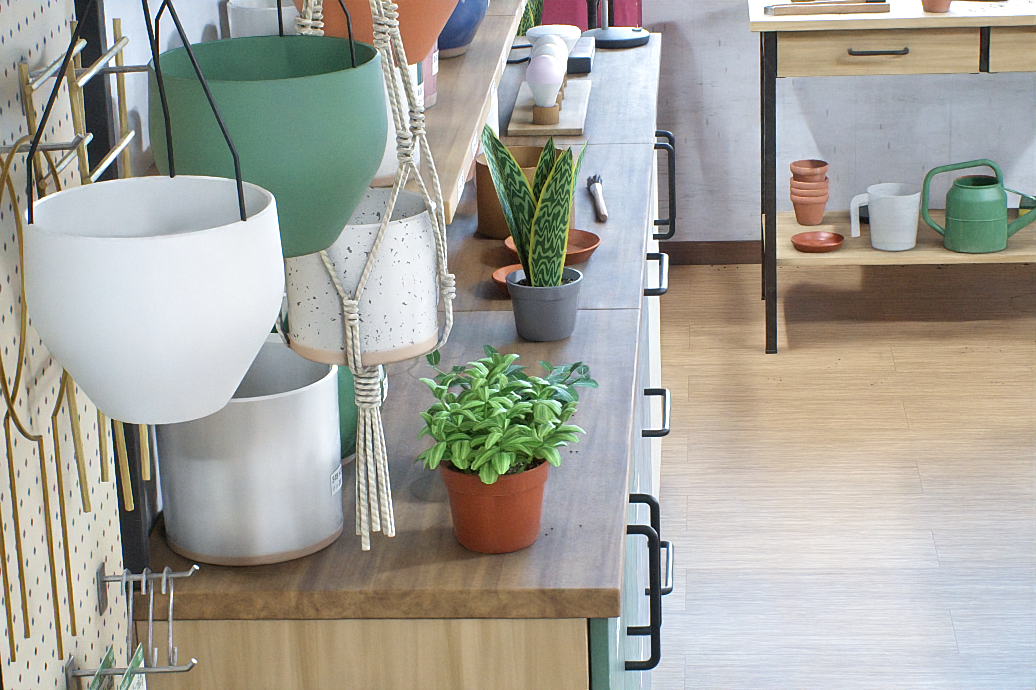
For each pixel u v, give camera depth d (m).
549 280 3.140
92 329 1.184
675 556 4.804
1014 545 4.800
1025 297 6.257
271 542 2.508
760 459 5.271
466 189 3.868
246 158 1.494
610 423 2.868
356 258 1.898
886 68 5.697
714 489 5.121
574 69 4.618
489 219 3.606
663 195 6.573
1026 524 4.895
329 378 2.516
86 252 1.175
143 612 2.471
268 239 1.211
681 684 4.286
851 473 5.178
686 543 4.862
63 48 2.208
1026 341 5.937
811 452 5.299
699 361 5.880
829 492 5.084
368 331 1.917
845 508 5.002
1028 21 5.618
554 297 3.126
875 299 6.284
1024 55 5.669
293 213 1.521
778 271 6.538
